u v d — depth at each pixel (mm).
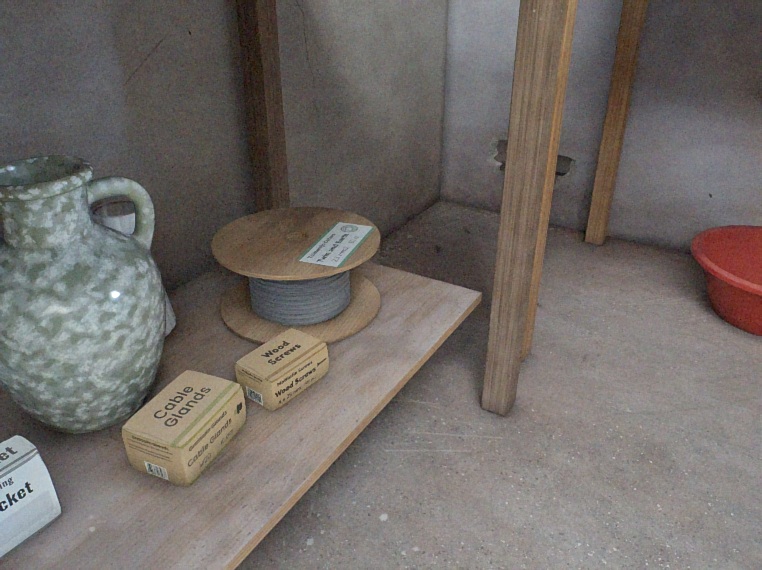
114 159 915
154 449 652
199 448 666
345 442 737
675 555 819
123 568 575
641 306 1404
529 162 856
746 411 1080
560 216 1801
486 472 954
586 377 1170
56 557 584
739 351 1244
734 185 1527
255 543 616
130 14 876
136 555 588
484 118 1799
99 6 832
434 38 1692
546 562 811
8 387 669
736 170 1510
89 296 641
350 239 948
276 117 1090
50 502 610
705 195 1572
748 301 1251
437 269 1563
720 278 1256
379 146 1581
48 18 777
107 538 604
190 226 1082
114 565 577
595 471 956
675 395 1121
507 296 964
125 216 823
